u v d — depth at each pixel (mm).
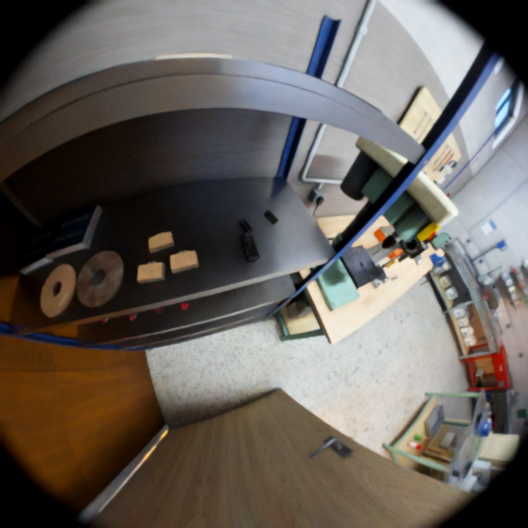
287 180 689
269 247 442
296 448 414
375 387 1291
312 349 1454
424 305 2017
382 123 107
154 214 432
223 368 1242
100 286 291
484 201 1181
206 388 1122
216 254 402
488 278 1323
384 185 387
